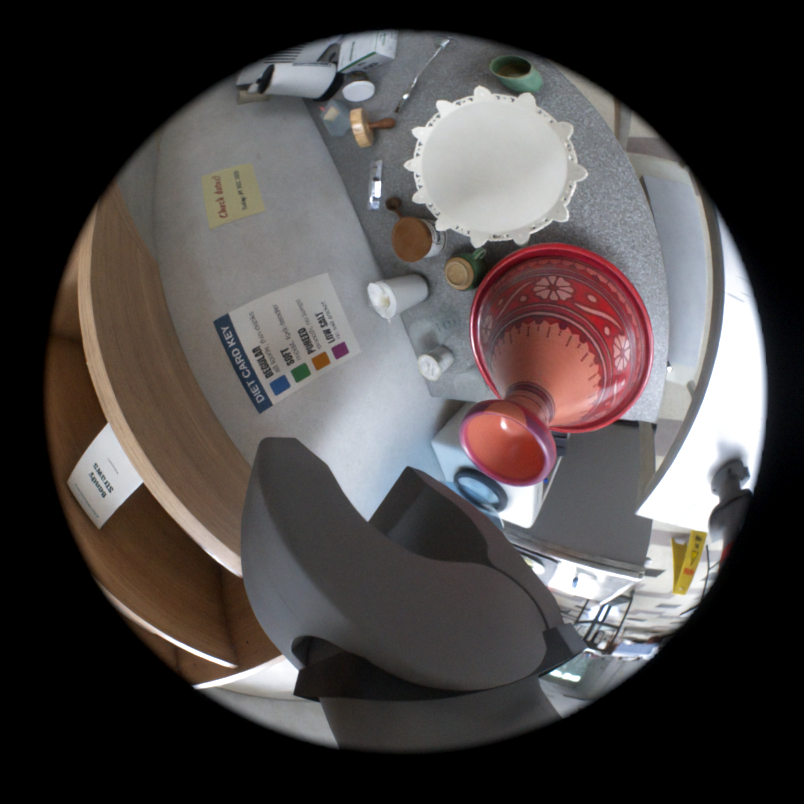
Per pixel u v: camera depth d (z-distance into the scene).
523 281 0.220
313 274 0.436
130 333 0.089
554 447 0.126
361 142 0.252
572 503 0.673
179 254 0.225
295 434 0.444
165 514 0.208
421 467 0.701
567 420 0.194
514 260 0.241
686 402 0.515
